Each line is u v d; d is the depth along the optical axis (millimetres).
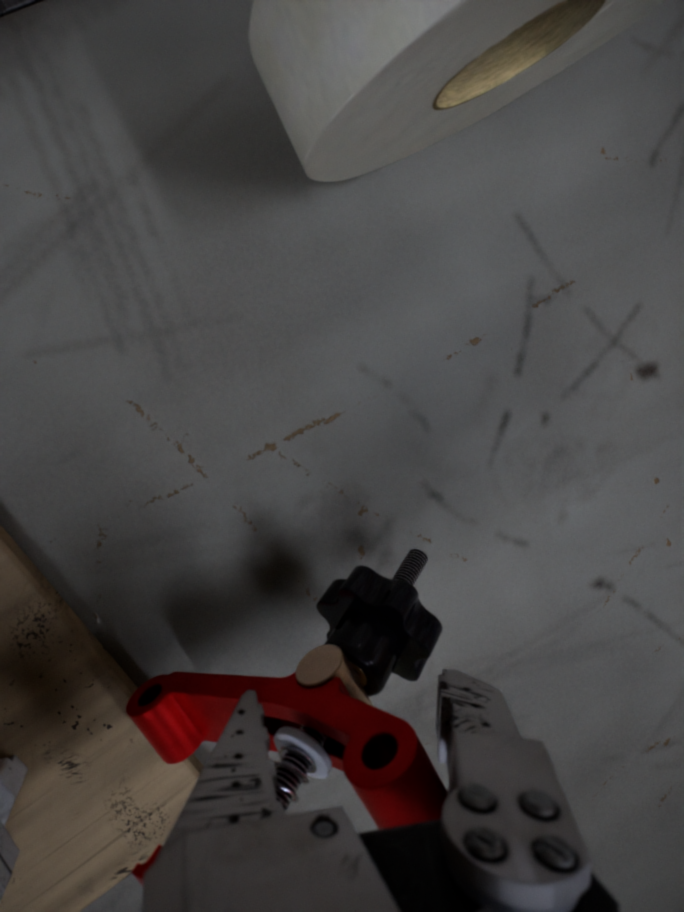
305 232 219
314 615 240
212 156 209
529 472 252
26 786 213
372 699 251
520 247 238
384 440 236
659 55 240
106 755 218
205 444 222
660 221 250
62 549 215
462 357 239
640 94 241
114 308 208
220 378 220
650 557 272
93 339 208
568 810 94
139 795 223
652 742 286
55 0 192
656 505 269
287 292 221
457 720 138
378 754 139
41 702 211
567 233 242
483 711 143
